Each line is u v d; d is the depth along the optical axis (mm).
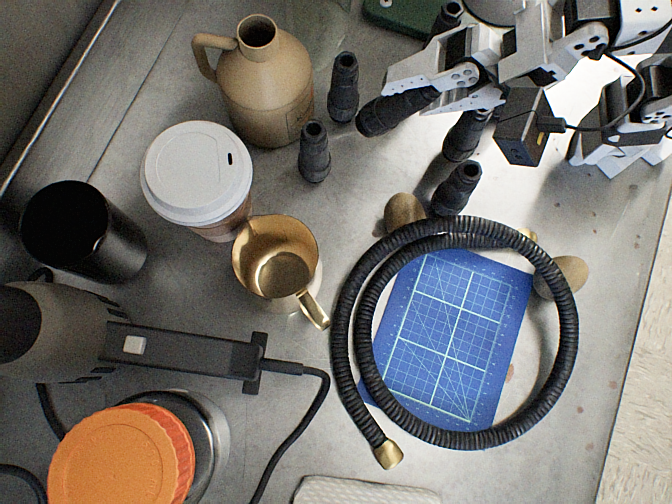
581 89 563
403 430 469
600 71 569
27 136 431
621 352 490
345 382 461
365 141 544
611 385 482
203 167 397
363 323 477
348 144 542
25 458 459
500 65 368
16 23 395
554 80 358
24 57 415
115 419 322
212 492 454
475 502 455
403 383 477
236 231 488
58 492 311
